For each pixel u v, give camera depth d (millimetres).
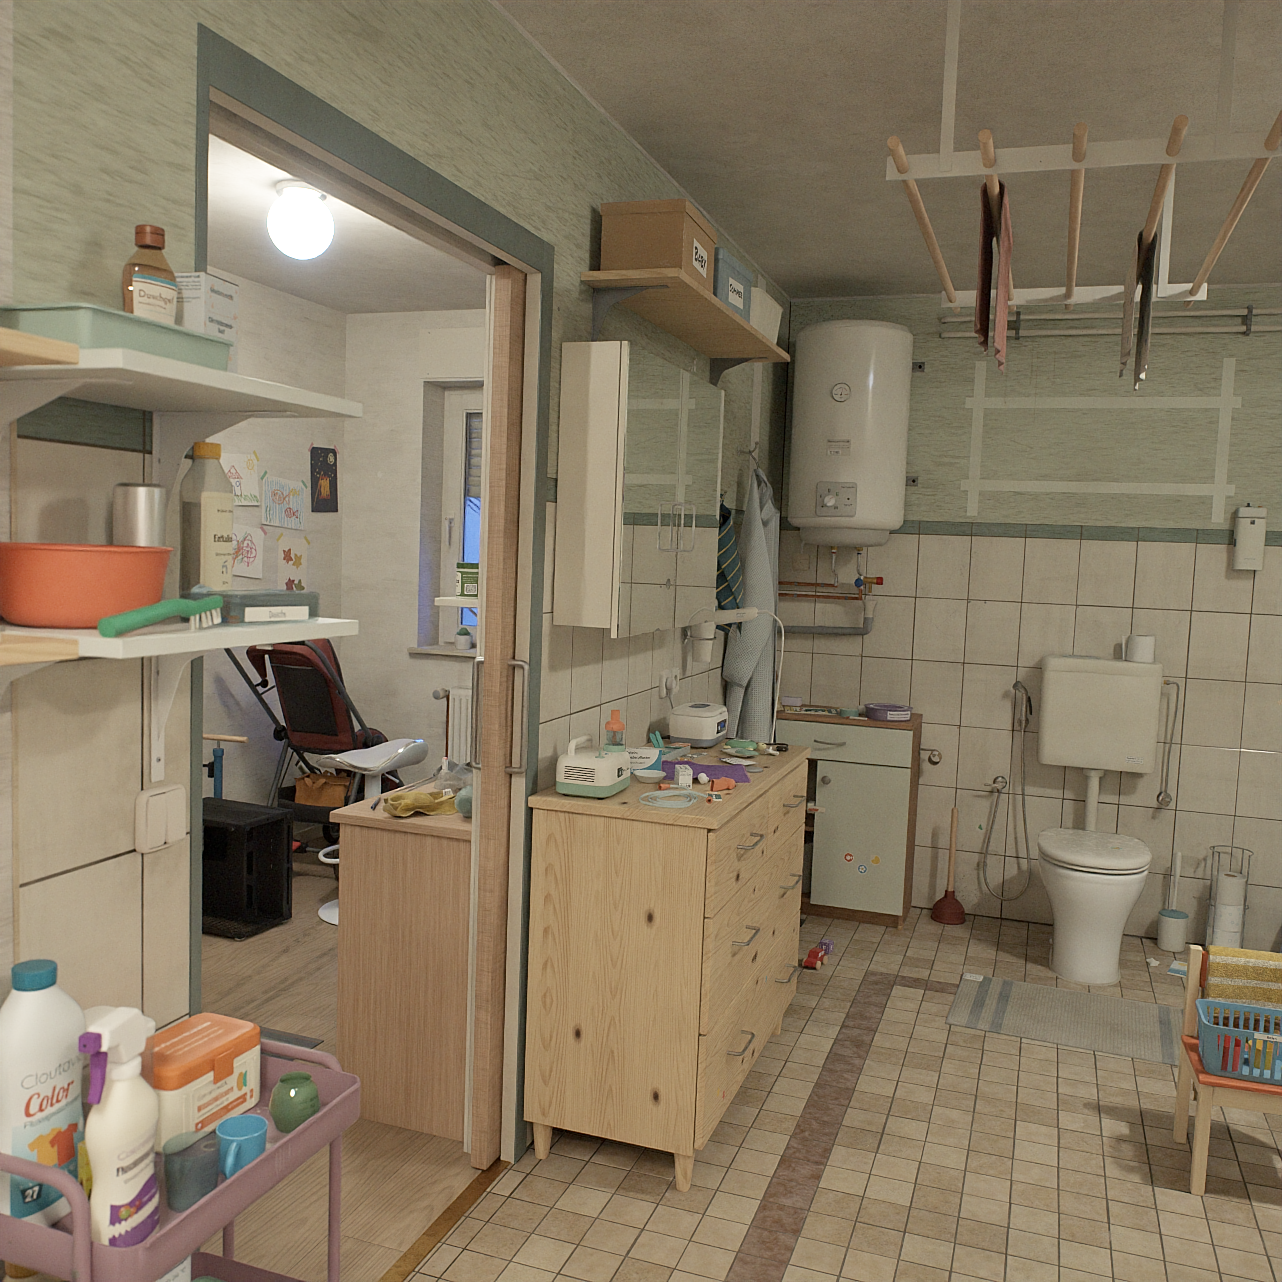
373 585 5526
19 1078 1186
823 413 4321
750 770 2997
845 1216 2518
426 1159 2685
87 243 1351
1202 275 2760
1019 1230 2490
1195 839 4403
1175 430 4337
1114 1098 3123
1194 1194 2651
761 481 4108
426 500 5464
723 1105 2705
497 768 2561
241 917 4284
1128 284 2797
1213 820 4378
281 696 4904
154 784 1511
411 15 1969
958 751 4676
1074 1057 3375
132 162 1408
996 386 4538
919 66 2469
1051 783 4564
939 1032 3520
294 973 3794
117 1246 1154
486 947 2597
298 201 3433
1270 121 2688
